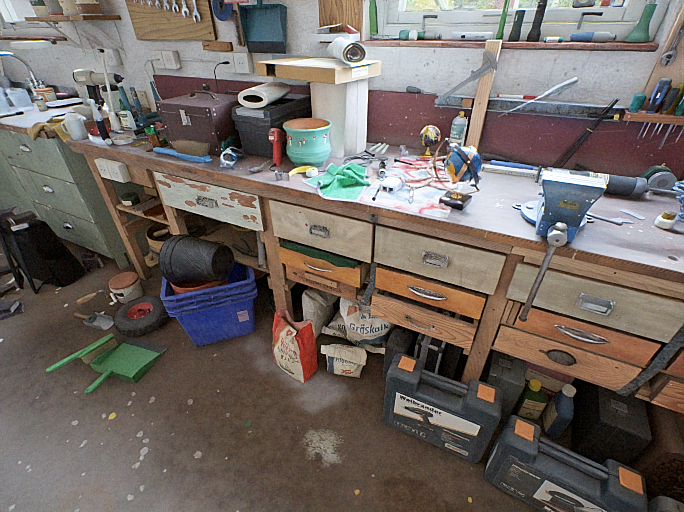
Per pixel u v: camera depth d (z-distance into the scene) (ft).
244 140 4.532
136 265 6.823
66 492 3.852
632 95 3.496
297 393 4.833
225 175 4.088
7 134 6.333
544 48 3.626
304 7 4.539
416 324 3.831
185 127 4.579
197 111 4.322
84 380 5.056
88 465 4.084
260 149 4.493
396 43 4.189
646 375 3.035
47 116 6.370
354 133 4.417
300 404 4.694
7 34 8.356
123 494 3.828
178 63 5.941
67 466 4.078
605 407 3.745
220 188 4.318
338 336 5.618
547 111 3.821
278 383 4.970
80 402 4.764
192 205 4.783
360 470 3.998
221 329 5.455
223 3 4.971
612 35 3.358
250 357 5.360
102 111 6.665
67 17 5.734
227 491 3.839
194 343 5.475
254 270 7.112
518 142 4.131
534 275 2.984
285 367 4.899
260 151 4.512
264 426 4.447
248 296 5.186
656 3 3.283
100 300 6.509
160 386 4.956
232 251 5.458
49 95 7.388
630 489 2.976
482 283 3.269
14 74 8.631
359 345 5.284
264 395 4.814
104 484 3.914
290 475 3.965
